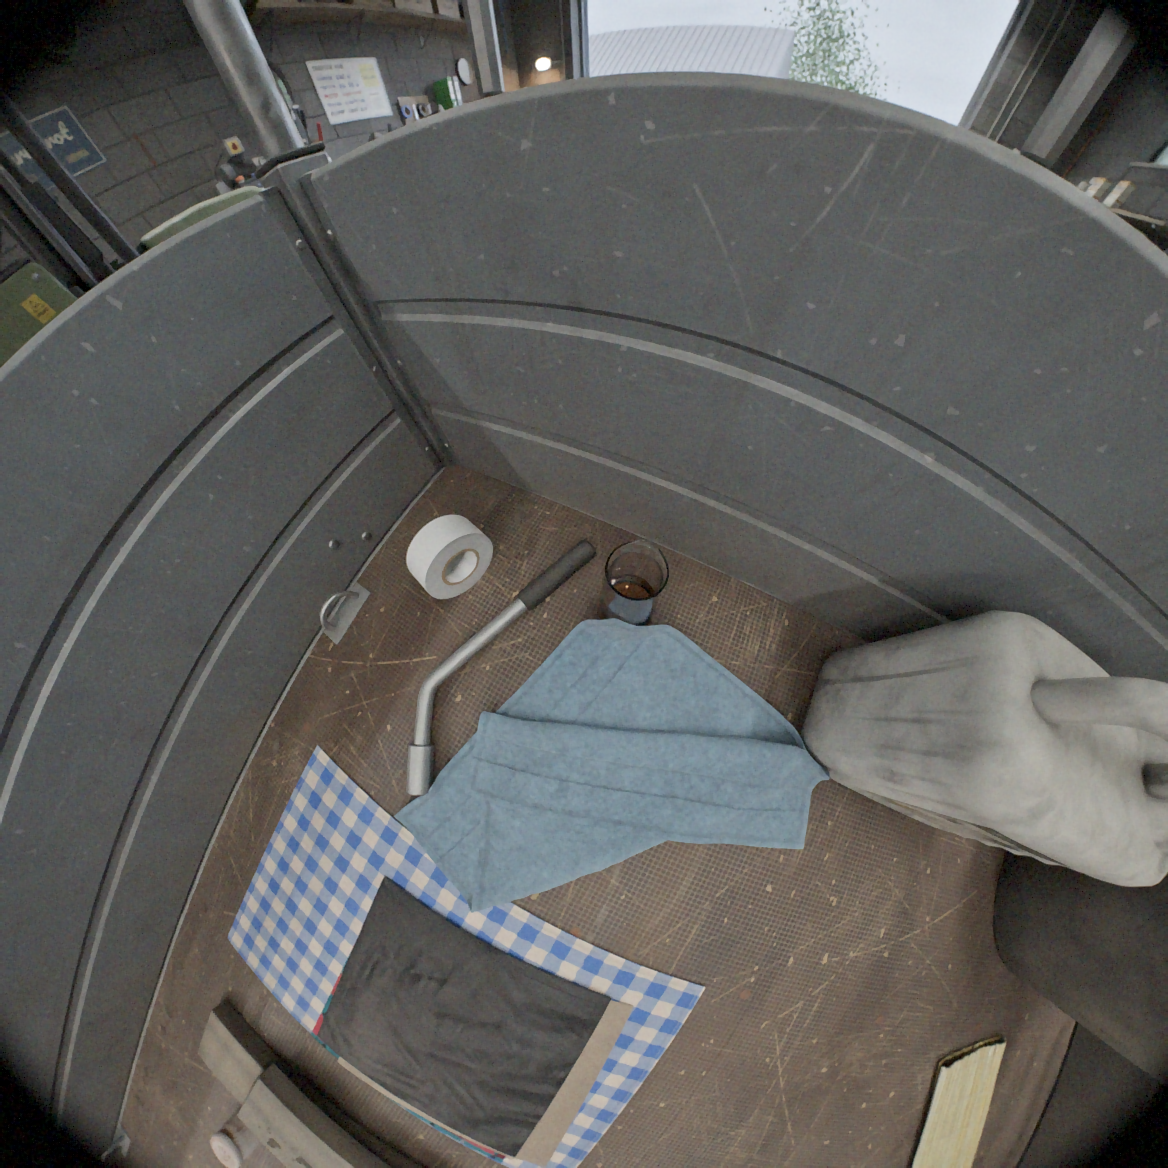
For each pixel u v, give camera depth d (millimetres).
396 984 147
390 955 159
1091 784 54
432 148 76
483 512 350
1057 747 66
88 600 87
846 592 230
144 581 119
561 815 219
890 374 92
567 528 337
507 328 166
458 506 355
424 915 179
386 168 85
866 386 102
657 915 185
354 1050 108
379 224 116
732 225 77
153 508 116
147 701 129
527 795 226
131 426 88
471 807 224
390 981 148
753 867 197
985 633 109
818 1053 108
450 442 339
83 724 84
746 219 73
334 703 261
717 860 203
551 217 97
